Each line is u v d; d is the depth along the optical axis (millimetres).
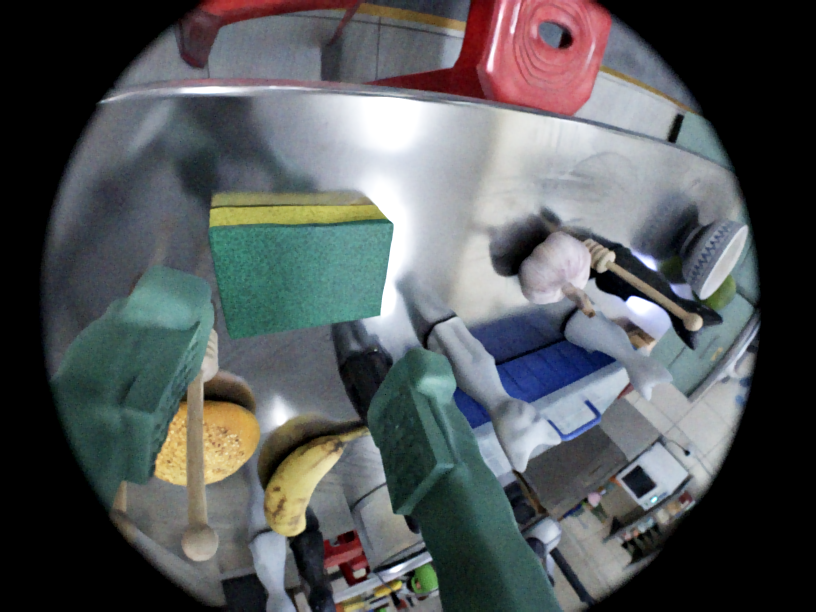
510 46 419
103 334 54
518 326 301
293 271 139
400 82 595
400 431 84
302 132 127
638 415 2156
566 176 207
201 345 74
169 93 99
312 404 240
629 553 2315
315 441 261
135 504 227
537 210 215
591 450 2160
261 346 186
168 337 61
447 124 151
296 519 275
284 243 129
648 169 242
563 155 194
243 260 126
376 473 376
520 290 265
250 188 132
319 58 686
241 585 2621
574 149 195
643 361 281
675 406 1933
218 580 2577
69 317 126
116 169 104
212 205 129
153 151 107
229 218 124
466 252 211
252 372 195
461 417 91
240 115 114
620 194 245
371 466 356
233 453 185
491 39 404
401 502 74
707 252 324
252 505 303
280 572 333
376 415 99
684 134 1277
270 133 122
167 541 286
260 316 146
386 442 90
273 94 114
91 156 97
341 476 341
